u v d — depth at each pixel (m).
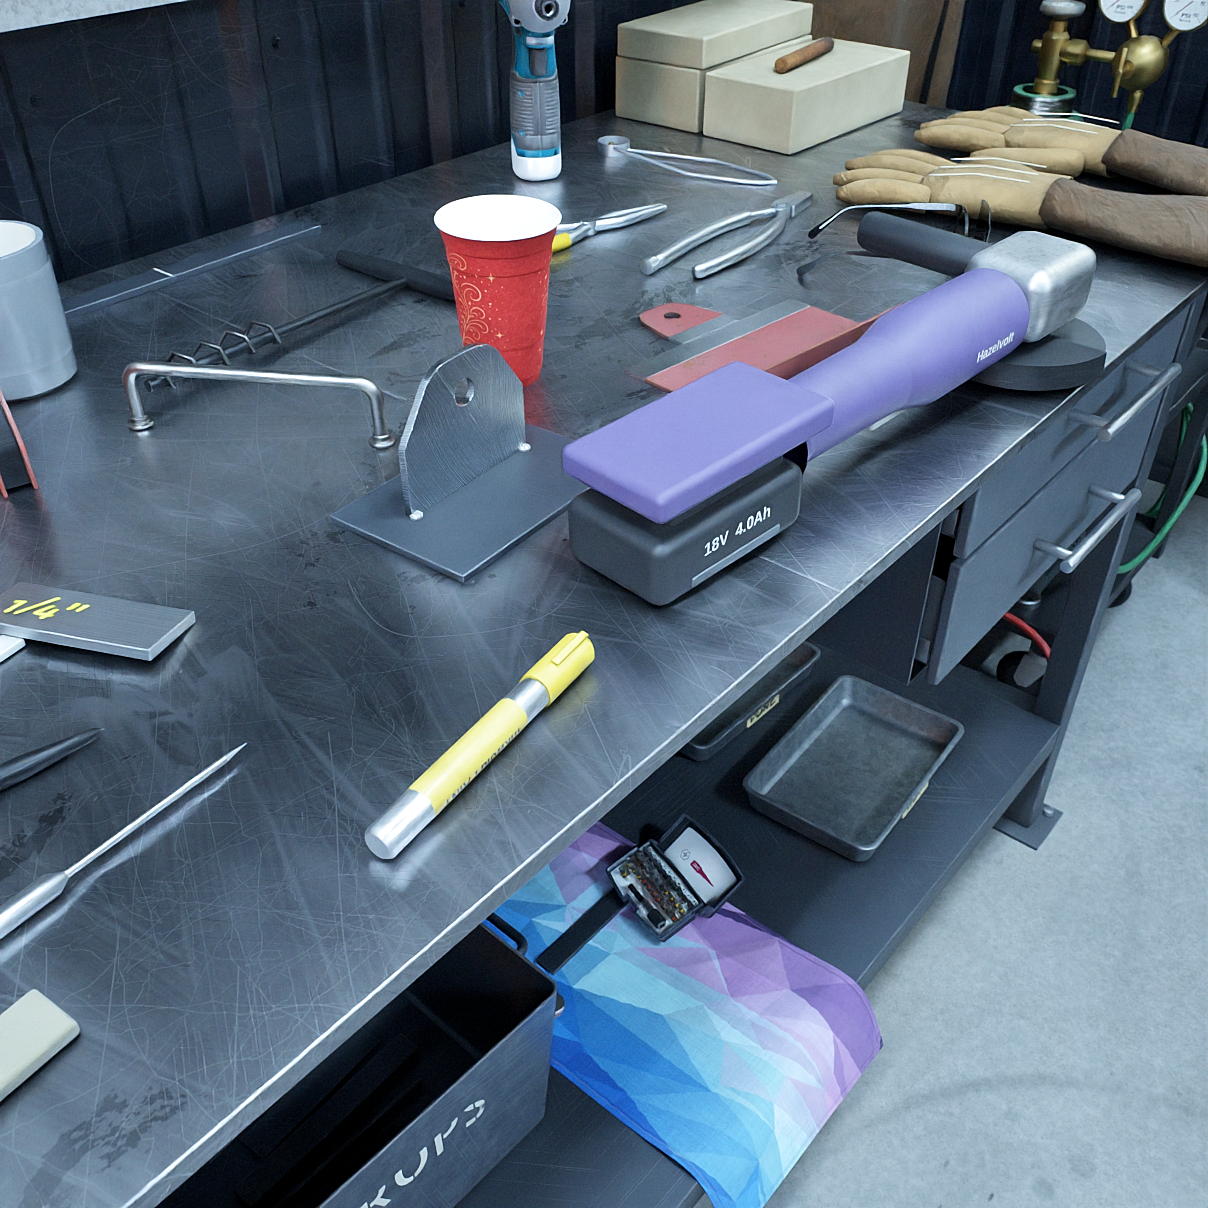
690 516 0.592
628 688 0.550
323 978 0.424
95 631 0.567
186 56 0.994
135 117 0.981
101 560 0.634
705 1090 1.138
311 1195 1.054
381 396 0.715
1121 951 1.515
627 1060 1.167
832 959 1.262
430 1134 0.938
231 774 0.506
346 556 0.637
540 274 0.751
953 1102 1.351
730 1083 1.142
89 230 0.989
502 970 1.061
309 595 0.609
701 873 1.330
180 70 0.995
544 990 1.022
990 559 1.009
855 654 1.072
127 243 1.016
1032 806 1.648
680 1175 1.076
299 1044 0.403
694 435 0.595
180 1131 0.378
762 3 1.364
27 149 0.921
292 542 0.648
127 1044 0.403
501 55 1.257
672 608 0.599
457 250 0.732
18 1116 0.382
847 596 0.617
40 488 0.694
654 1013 1.209
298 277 0.954
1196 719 1.865
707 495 0.575
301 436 0.743
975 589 1.010
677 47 1.244
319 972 0.426
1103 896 1.586
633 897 1.298
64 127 0.941
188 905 0.450
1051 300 0.758
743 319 0.878
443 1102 0.928
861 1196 1.265
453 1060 1.164
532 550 0.641
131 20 0.948
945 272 0.828
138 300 0.917
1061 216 0.998
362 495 0.687
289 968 0.427
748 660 0.566
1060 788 1.746
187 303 0.912
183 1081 0.392
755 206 1.090
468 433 0.671
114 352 0.842
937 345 0.697
